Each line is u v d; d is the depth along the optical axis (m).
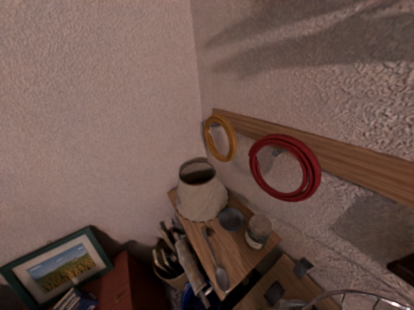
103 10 0.291
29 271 0.425
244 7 0.251
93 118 0.380
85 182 0.446
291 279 0.365
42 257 0.443
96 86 0.351
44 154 0.350
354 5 0.142
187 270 0.400
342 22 0.155
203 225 0.500
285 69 0.236
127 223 0.635
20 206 0.368
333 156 0.211
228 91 0.391
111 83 0.366
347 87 0.176
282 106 0.270
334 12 0.157
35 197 0.381
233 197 0.603
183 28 0.398
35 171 0.355
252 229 0.359
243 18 0.262
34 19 0.243
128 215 0.617
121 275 0.524
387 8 0.124
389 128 0.156
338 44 0.166
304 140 0.244
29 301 0.415
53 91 0.307
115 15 0.306
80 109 0.353
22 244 0.414
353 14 0.145
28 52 0.258
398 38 0.126
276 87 0.265
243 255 0.401
